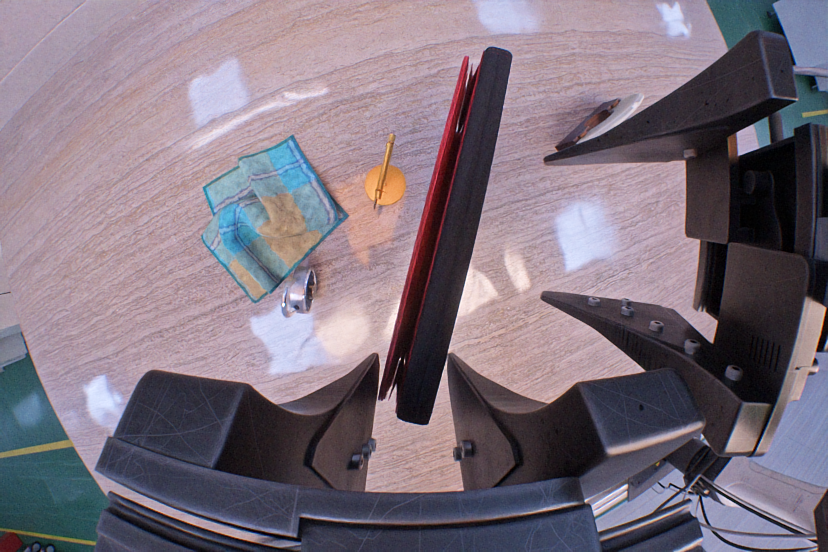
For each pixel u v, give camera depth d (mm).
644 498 1467
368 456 99
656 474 405
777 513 140
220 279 319
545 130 352
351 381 96
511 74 338
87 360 295
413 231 345
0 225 232
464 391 103
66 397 290
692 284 416
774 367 51
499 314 370
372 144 327
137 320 306
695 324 428
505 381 382
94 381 300
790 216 61
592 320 127
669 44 365
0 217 231
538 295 374
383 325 352
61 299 278
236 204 270
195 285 315
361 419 99
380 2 305
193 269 313
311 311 339
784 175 62
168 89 279
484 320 368
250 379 337
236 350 331
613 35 349
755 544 715
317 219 308
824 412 999
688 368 80
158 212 298
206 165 302
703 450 327
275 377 341
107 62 250
